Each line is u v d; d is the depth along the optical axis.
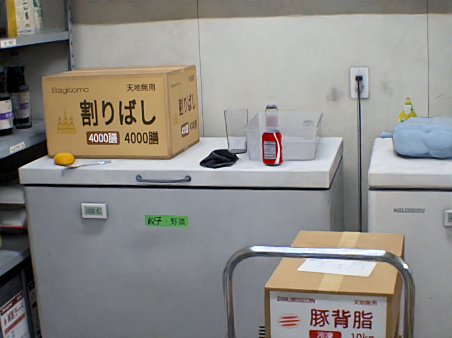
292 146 2.690
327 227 2.343
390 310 1.736
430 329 2.329
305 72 2.903
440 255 2.268
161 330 2.553
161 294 2.520
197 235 2.441
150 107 2.523
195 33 2.968
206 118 3.037
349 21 2.818
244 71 2.958
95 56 3.088
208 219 2.419
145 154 2.566
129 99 2.537
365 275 1.853
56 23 3.096
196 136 2.815
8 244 2.762
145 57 3.039
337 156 2.580
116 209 2.488
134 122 2.551
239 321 2.476
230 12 2.917
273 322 1.827
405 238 2.283
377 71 2.836
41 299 2.641
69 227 2.545
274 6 2.872
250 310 2.458
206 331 2.513
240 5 2.901
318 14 2.840
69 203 2.525
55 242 2.572
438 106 2.811
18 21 2.741
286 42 2.893
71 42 3.050
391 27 2.786
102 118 2.580
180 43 2.992
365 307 1.751
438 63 2.774
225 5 2.915
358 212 2.848
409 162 2.341
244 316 2.468
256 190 2.360
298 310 1.801
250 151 2.632
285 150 2.622
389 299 1.732
